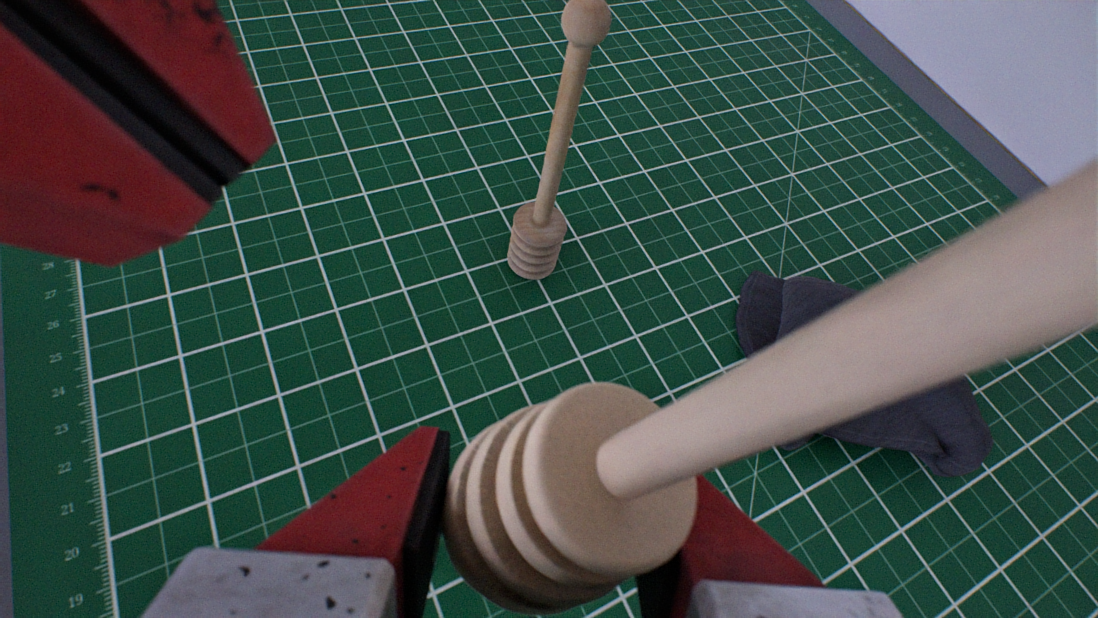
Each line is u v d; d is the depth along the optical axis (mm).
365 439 178
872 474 201
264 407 178
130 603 146
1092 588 192
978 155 319
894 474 202
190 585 61
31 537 150
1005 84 319
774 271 244
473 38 295
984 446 184
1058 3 288
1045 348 246
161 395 175
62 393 170
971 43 328
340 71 265
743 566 74
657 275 232
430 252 220
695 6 349
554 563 69
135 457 164
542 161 256
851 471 200
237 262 203
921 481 202
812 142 296
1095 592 191
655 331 218
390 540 73
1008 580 188
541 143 262
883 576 182
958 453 187
